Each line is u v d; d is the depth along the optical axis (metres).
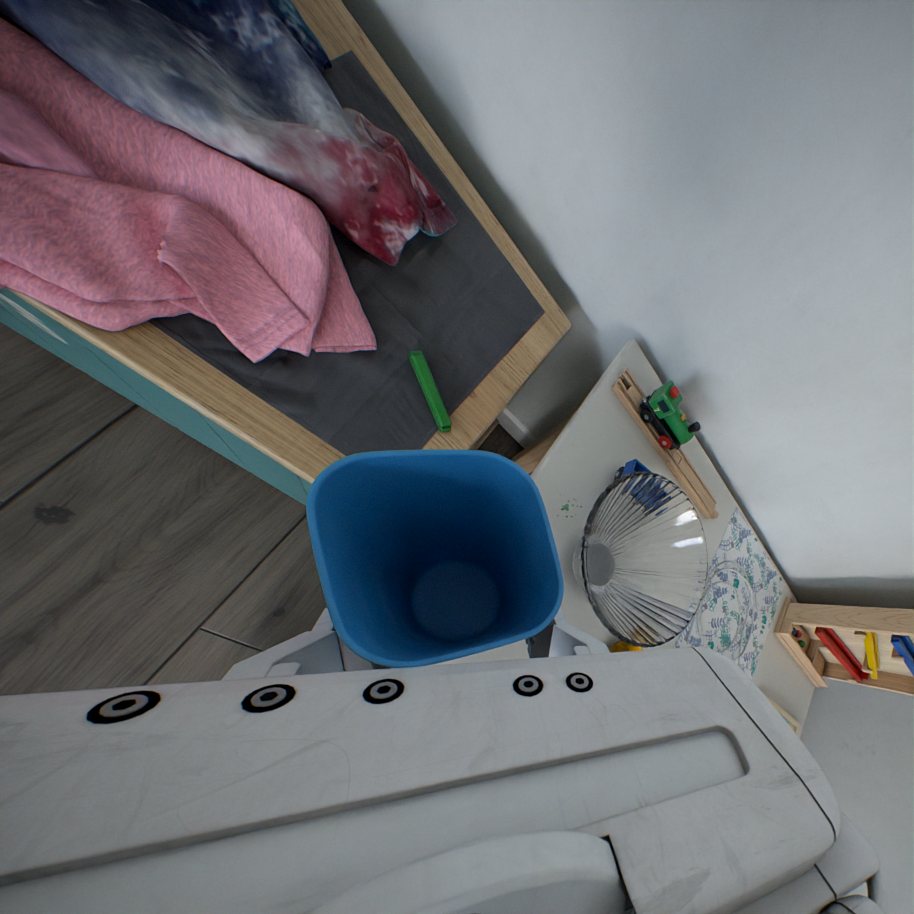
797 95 0.302
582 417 0.472
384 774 0.066
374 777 0.065
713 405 0.594
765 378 0.517
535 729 0.083
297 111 0.303
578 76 0.349
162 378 0.280
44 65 0.222
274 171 0.279
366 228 0.333
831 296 0.405
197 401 0.292
